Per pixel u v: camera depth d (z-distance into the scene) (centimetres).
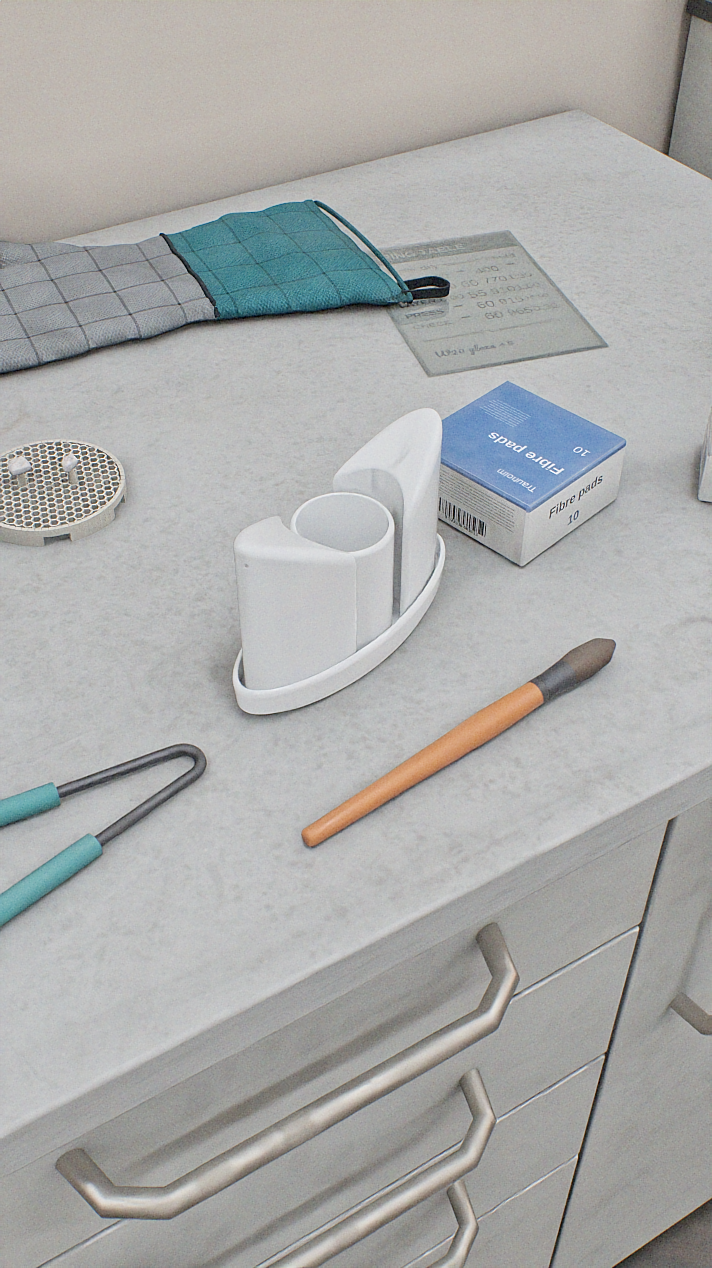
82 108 80.6
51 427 68.3
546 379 71.8
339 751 51.6
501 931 55.9
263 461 66.0
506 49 94.7
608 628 56.9
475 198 88.6
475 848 48.1
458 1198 71.6
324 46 86.8
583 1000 66.0
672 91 105.7
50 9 76.0
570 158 93.5
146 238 84.2
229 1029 43.6
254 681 51.8
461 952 55.1
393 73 90.9
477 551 60.8
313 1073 54.5
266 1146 47.8
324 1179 62.0
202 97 84.4
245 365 72.8
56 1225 50.5
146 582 59.1
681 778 50.7
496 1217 80.2
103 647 56.0
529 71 96.9
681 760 51.3
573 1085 73.0
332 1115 48.8
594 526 62.2
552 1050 67.9
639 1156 89.2
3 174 80.5
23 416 69.0
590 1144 81.5
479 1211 77.7
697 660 55.4
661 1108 85.1
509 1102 69.2
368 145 93.3
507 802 49.7
